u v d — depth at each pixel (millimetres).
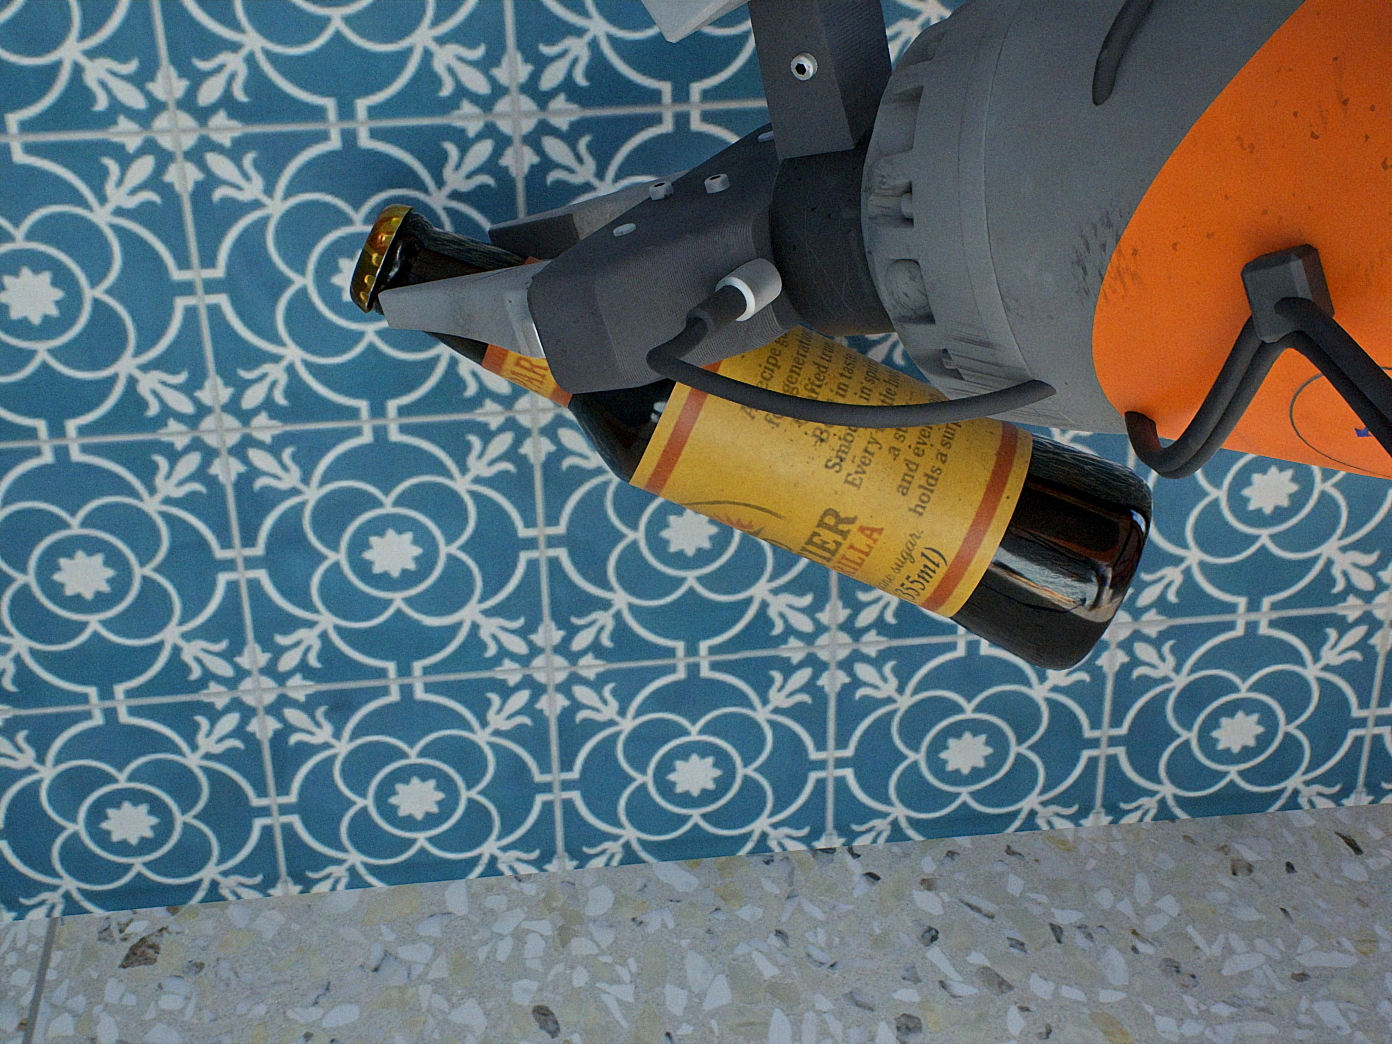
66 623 712
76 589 706
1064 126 443
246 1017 726
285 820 762
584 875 785
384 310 605
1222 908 766
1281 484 740
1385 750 803
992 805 795
